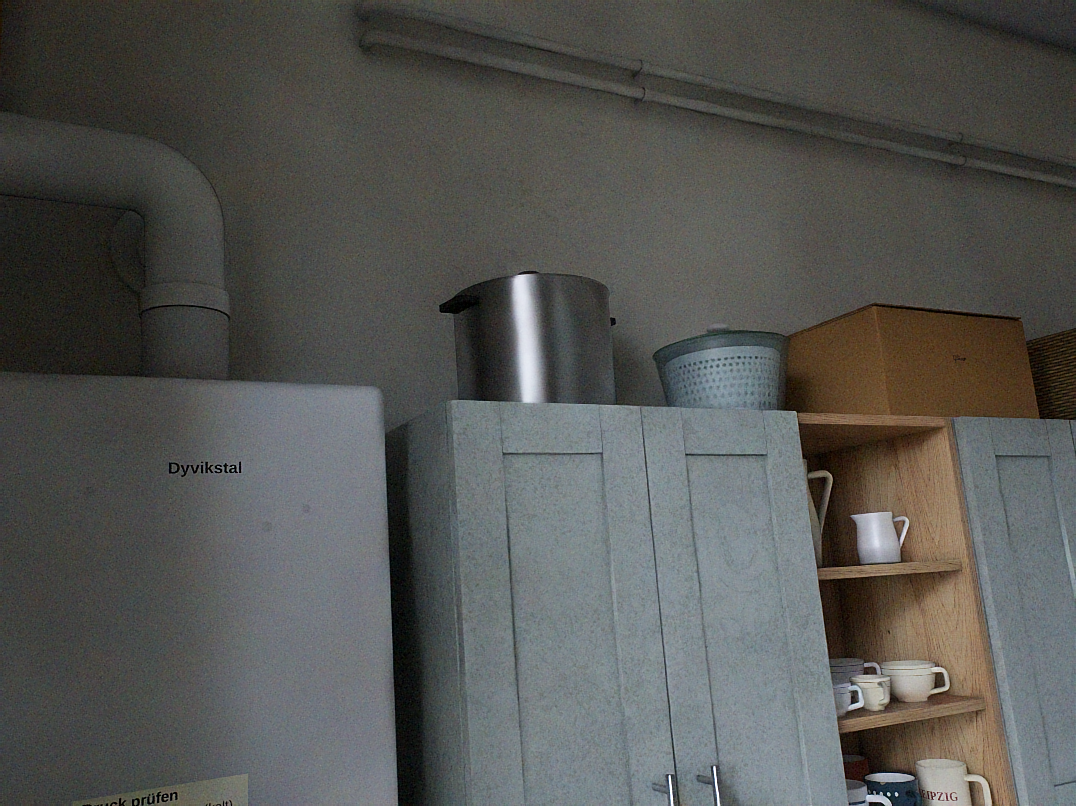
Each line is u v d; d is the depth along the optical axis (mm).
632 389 1781
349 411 1175
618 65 1881
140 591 1025
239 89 1543
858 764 1689
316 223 1556
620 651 1266
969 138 2349
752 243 2003
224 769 1027
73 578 999
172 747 1009
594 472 1314
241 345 1458
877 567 1555
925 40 2424
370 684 1117
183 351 1211
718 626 1356
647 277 1853
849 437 1735
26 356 1318
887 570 1564
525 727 1189
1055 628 1686
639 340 1813
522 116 1794
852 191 2181
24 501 993
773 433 1470
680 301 1879
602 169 1857
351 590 1130
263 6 1594
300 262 1530
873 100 2282
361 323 1556
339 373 1521
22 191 1207
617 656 1270
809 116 2166
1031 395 1828
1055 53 2685
